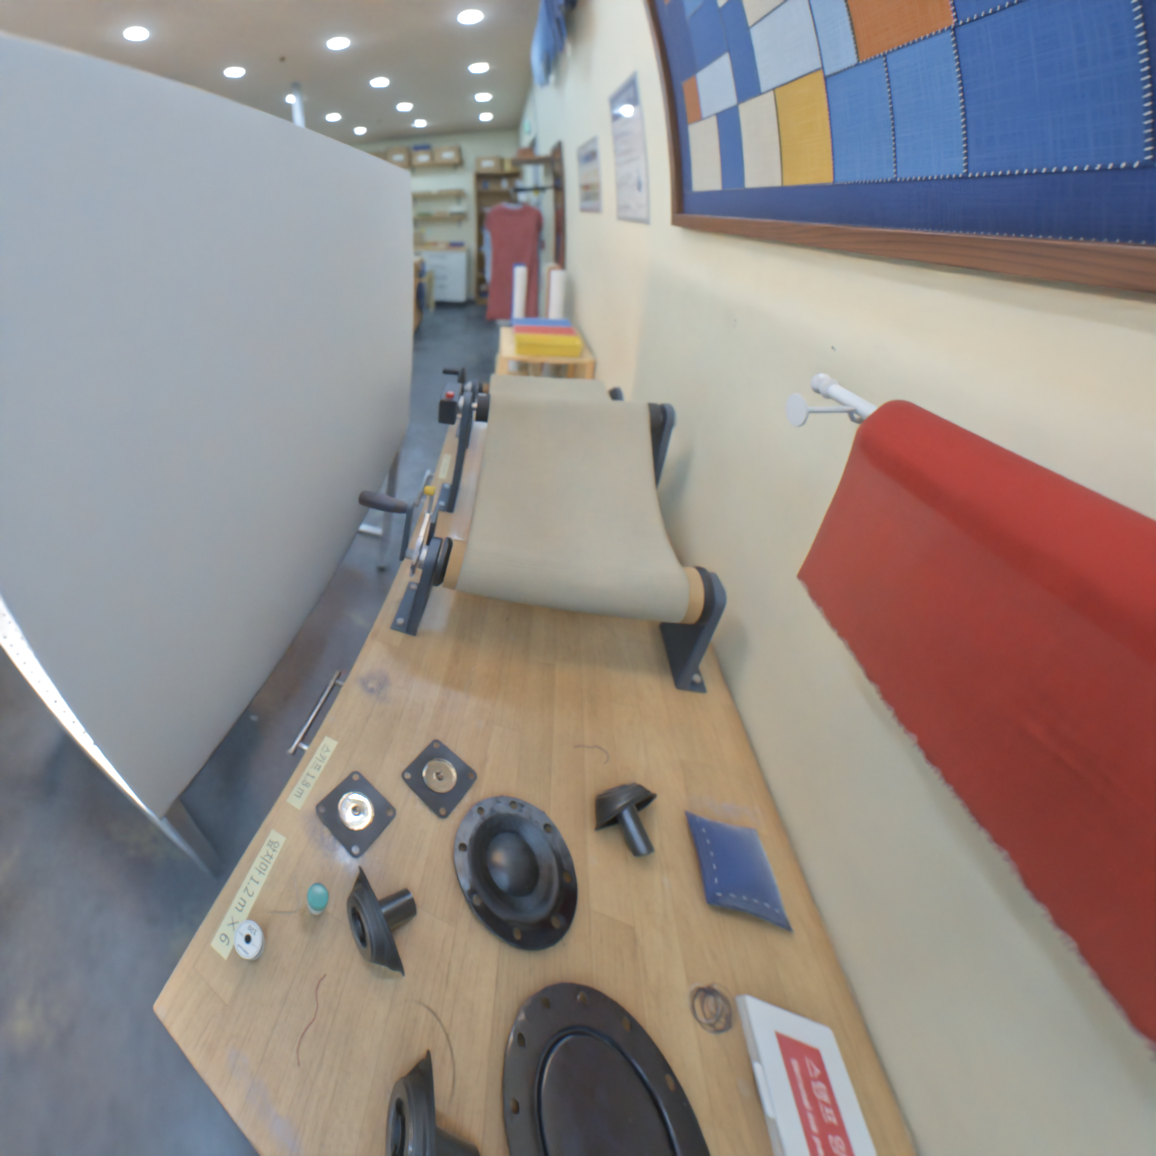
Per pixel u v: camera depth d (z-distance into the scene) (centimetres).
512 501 51.0
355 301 67.6
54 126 21.2
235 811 39.3
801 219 23.8
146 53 243.8
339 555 66.3
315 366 52.9
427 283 438.6
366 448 77.5
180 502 29.2
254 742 58.3
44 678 36.3
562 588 32.1
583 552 35.9
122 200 25.9
